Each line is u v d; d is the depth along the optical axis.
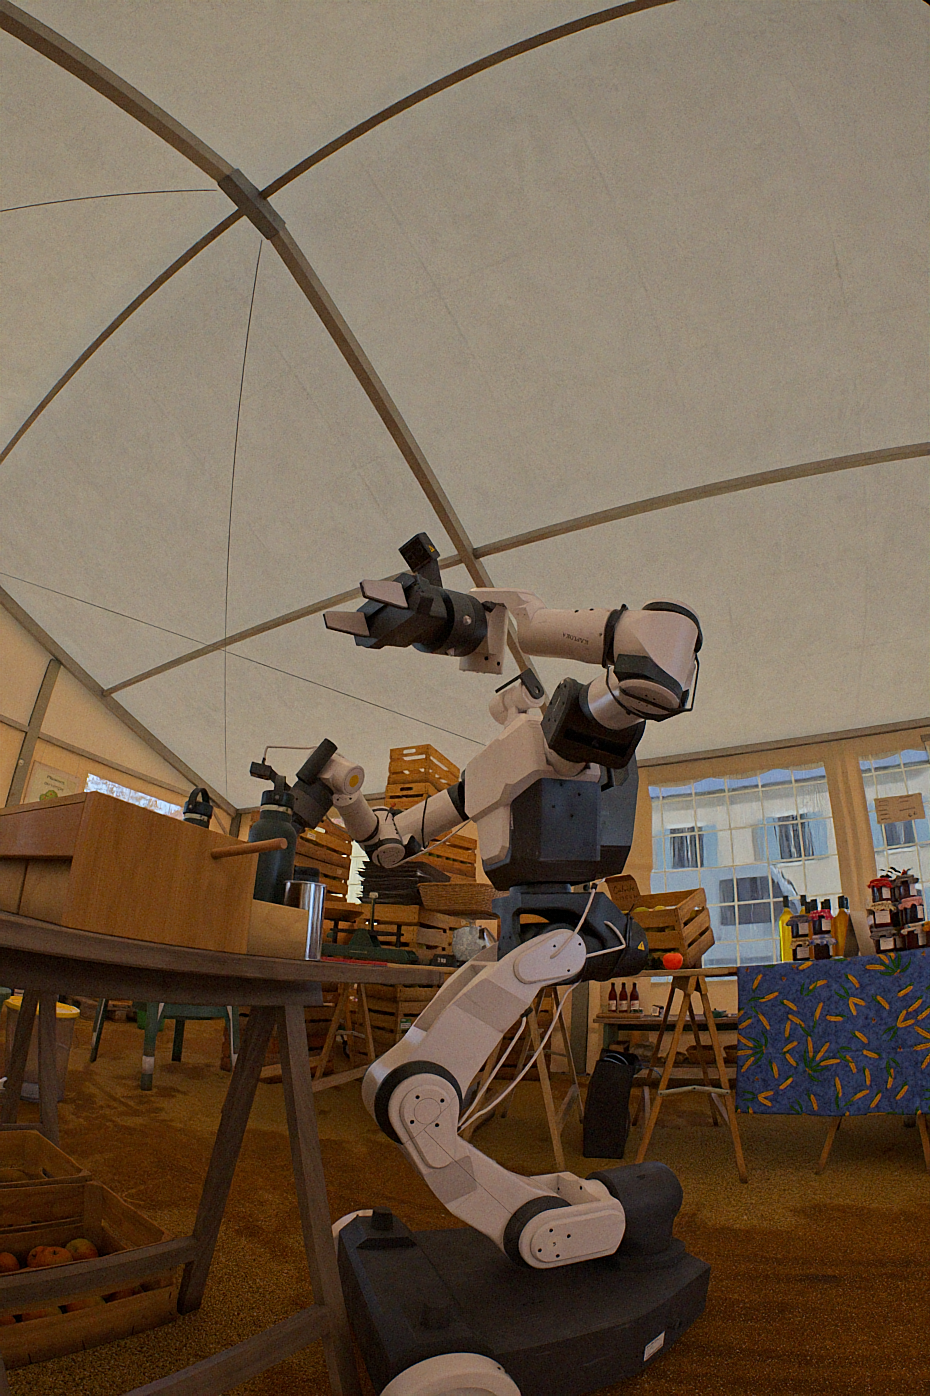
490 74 1.207
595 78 1.140
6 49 0.711
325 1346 0.566
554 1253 0.705
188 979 0.694
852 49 0.714
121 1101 1.933
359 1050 3.196
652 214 1.519
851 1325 0.551
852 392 1.805
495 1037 0.865
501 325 2.054
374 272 1.959
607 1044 3.131
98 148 1.268
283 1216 1.205
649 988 3.506
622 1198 0.801
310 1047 3.157
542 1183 0.906
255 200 1.629
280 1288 0.850
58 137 1.152
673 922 2.119
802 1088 1.419
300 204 1.739
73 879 0.406
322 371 2.382
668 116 1.186
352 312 2.129
